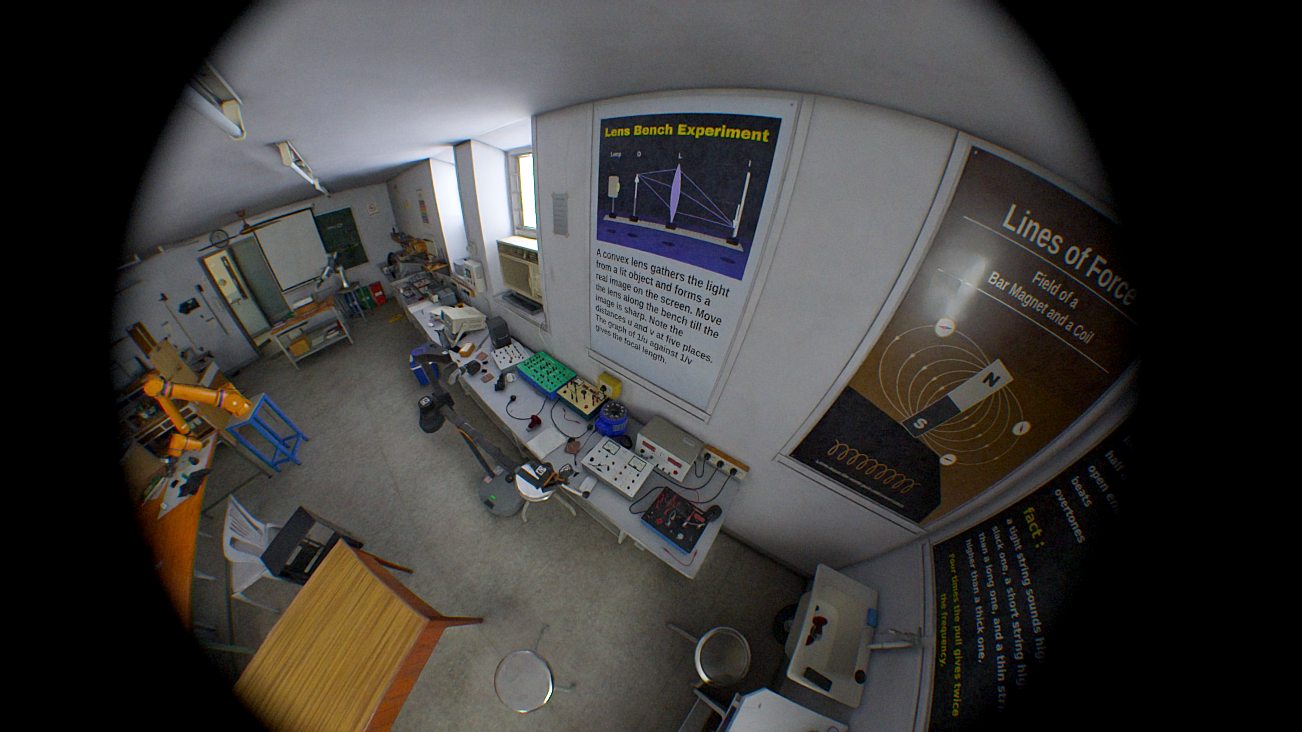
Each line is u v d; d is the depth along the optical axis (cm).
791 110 48.3
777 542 136.6
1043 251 21.5
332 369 261.0
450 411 113.2
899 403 63.8
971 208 31.5
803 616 78.2
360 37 18.3
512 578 132.9
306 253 271.1
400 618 61.9
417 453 194.5
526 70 49.0
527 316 191.3
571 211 116.4
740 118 57.3
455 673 79.9
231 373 208.8
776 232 69.0
